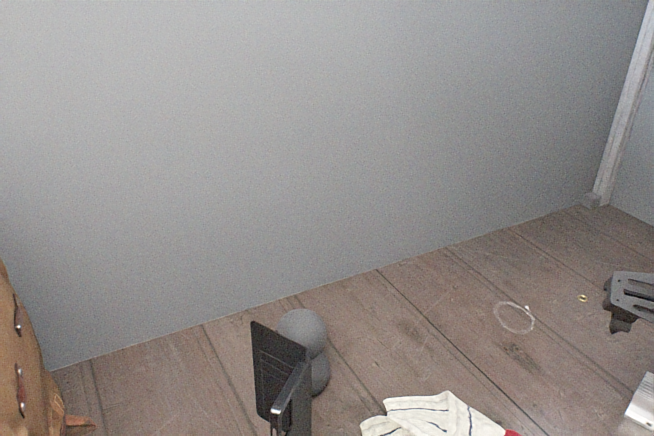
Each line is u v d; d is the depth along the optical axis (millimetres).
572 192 1229
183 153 735
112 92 656
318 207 892
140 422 716
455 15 849
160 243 781
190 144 734
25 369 545
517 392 774
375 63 818
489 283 994
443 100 917
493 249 1092
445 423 690
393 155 919
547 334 880
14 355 518
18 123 622
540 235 1142
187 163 745
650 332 889
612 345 861
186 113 712
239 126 757
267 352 654
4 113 611
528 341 864
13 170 642
